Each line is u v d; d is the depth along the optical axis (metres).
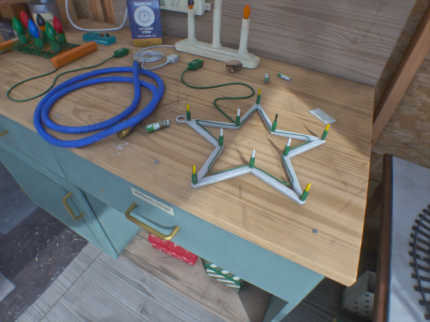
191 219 0.439
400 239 0.543
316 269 0.335
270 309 0.784
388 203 0.629
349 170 0.459
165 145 0.487
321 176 0.445
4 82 0.655
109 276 1.051
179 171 0.440
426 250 0.520
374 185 1.045
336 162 0.473
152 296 1.004
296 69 0.773
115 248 0.978
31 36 0.836
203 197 0.402
